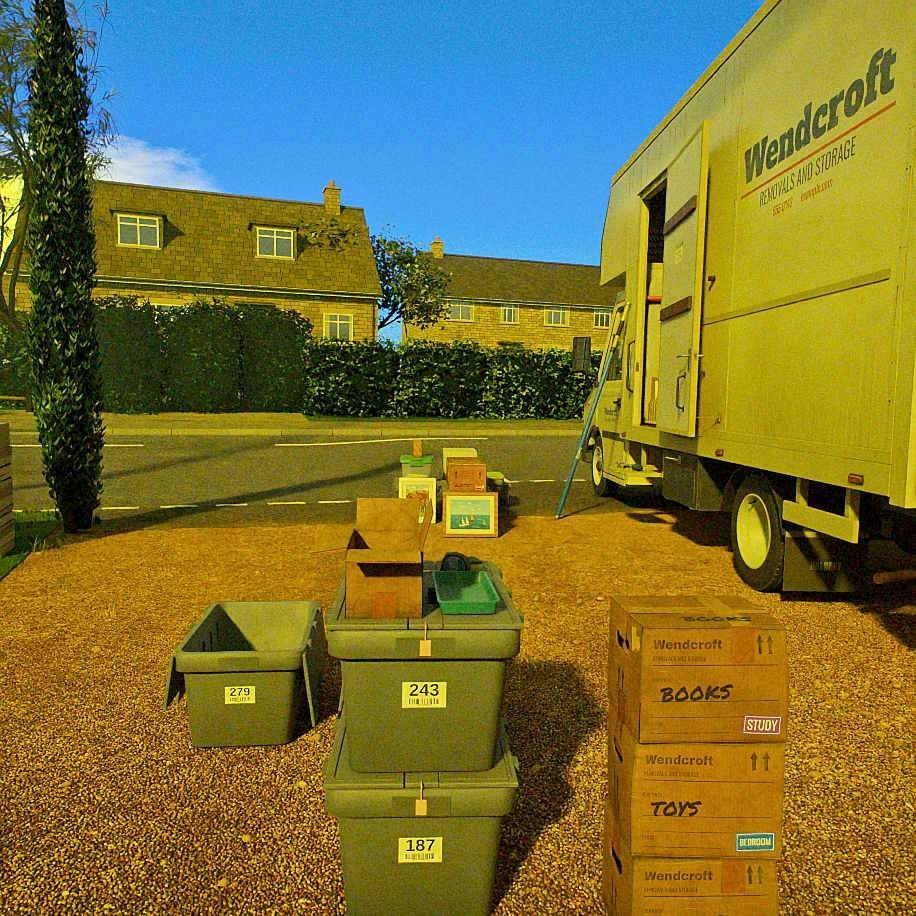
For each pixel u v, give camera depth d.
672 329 5.326
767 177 4.187
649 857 1.495
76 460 5.785
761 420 4.199
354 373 15.878
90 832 1.951
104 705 2.721
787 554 4.094
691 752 1.480
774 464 4.022
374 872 1.598
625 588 4.501
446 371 16.519
